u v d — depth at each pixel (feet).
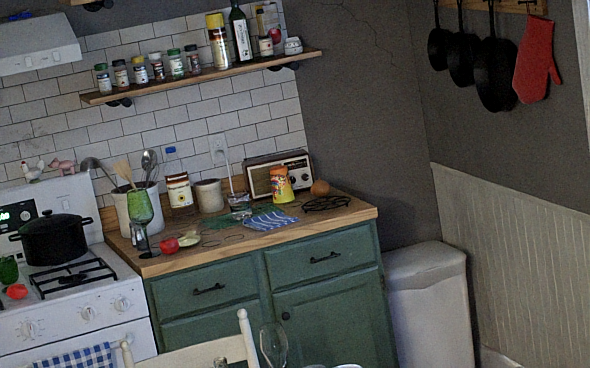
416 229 17.783
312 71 16.785
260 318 14.948
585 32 13.149
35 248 14.919
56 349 14.066
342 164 17.191
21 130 15.558
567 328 15.228
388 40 17.093
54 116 15.670
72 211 15.728
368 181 17.378
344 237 15.143
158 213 15.633
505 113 15.290
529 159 15.030
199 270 14.579
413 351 16.719
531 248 15.555
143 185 15.884
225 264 14.674
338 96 16.985
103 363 14.066
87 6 15.548
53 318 14.001
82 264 14.932
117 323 14.278
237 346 11.938
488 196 16.280
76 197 15.722
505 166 15.637
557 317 15.391
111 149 16.004
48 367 13.843
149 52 15.948
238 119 16.533
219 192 16.186
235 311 14.817
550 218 14.927
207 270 14.600
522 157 15.177
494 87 15.010
